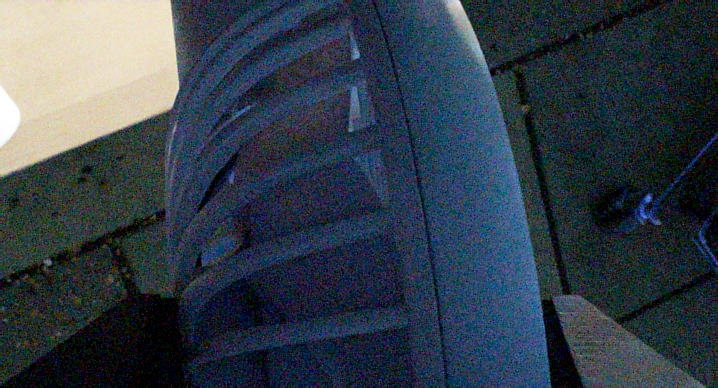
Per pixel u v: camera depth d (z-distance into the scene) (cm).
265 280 14.3
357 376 12.3
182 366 13.2
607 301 186.7
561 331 12.6
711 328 197.5
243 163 17.7
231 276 12.1
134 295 13.4
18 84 54.2
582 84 175.2
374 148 11.9
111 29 55.4
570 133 176.3
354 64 12.5
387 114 11.8
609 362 11.9
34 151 55.2
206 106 13.4
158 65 56.8
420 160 11.5
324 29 13.1
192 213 13.5
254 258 11.9
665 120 183.3
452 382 10.9
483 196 11.4
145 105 57.0
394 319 11.2
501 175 11.6
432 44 12.4
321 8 14.0
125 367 11.8
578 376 11.6
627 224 174.6
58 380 11.5
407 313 11.1
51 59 54.6
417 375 11.0
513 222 11.5
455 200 11.3
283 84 16.5
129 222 150.8
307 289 12.9
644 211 173.7
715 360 199.5
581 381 11.5
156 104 57.2
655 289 190.3
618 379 11.6
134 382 11.9
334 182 12.3
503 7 166.6
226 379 14.5
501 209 11.5
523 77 170.8
